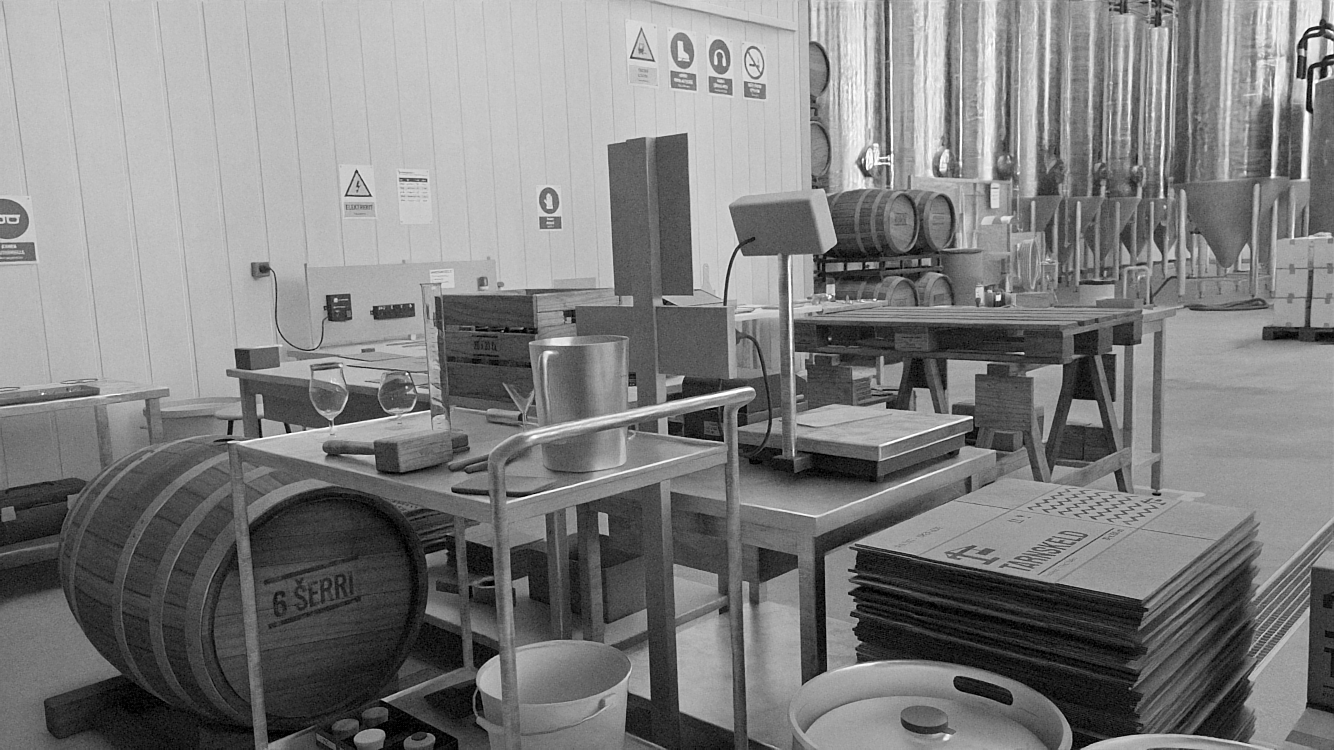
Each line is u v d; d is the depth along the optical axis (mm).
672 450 1843
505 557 1458
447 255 5742
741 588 1860
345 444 1898
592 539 2445
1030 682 1706
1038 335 3646
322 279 4916
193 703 2309
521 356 2478
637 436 1996
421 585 2571
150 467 2575
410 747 2024
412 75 5515
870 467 2161
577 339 1821
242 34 4844
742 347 7707
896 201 9689
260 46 4909
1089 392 4337
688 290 2031
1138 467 4426
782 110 7890
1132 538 1867
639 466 1718
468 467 1715
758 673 2467
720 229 7441
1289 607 3256
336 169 5229
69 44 4327
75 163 4370
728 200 7487
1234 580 1942
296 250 5096
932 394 4774
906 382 4862
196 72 4702
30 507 3917
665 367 2070
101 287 4466
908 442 2206
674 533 2308
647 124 6832
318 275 4900
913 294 10022
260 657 2125
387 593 2549
